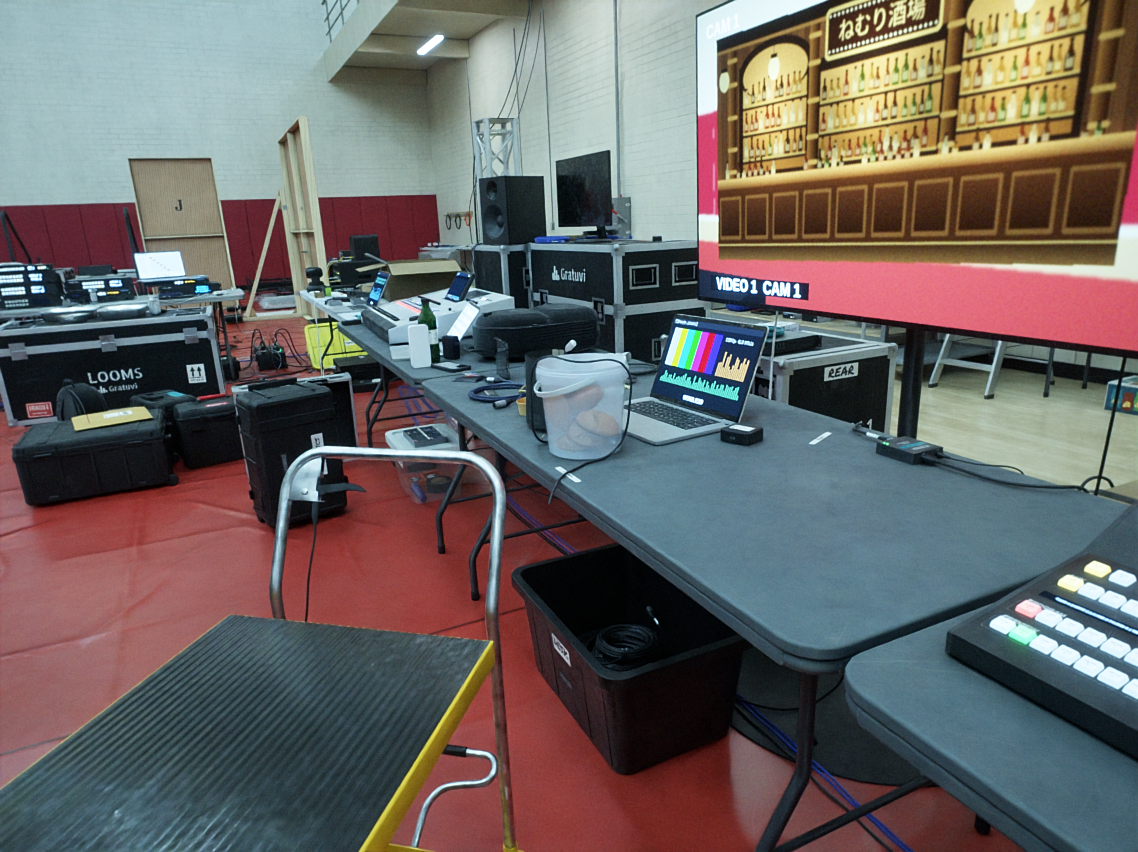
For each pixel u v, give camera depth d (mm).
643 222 9762
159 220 11842
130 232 7025
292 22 15631
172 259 6350
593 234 4215
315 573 2732
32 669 2197
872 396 2705
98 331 4576
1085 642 767
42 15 13813
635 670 1563
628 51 9436
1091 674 724
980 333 1511
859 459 1486
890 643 858
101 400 4096
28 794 821
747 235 2117
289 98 15937
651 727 1648
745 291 2168
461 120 15357
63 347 4518
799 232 1928
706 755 1730
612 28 9683
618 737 1630
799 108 1854
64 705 2020
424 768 862
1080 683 718
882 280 1713
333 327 6873
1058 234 1340
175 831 761
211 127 15426
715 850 1471
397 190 17376
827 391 2597
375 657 1053
